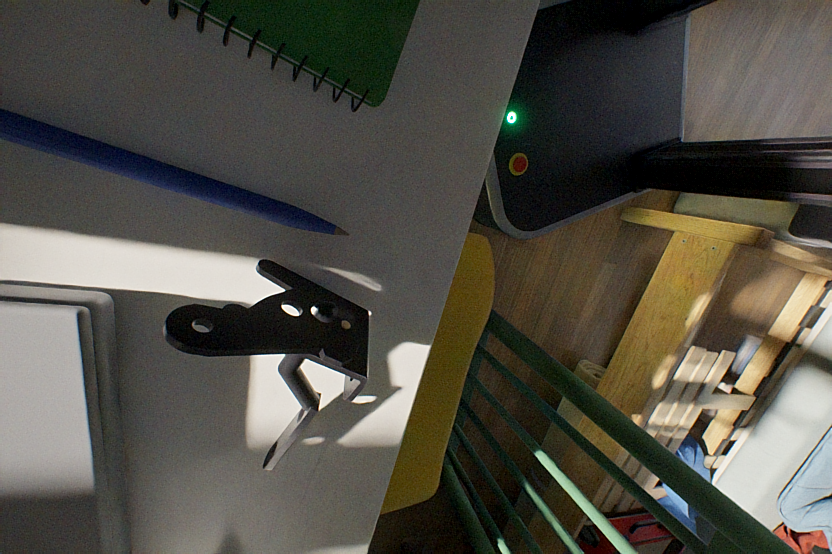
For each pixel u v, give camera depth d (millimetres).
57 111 110
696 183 660
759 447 1281
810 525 1195
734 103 1106
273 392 170
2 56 102
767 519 1357
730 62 1044
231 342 93
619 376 1042
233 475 181
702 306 864
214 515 186
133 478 164
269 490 191
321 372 174
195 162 126
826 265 920
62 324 112
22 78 105
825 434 1203
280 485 192
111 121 115
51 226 120
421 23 131
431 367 512
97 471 135
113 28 107
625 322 1338
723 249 836
